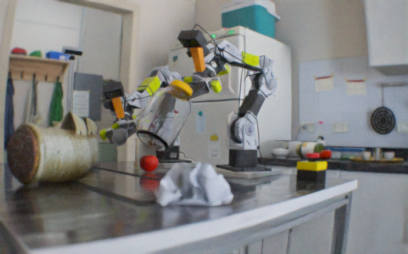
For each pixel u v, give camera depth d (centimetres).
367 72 218.9
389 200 151.9
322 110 244.9
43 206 53.4
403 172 145.9
